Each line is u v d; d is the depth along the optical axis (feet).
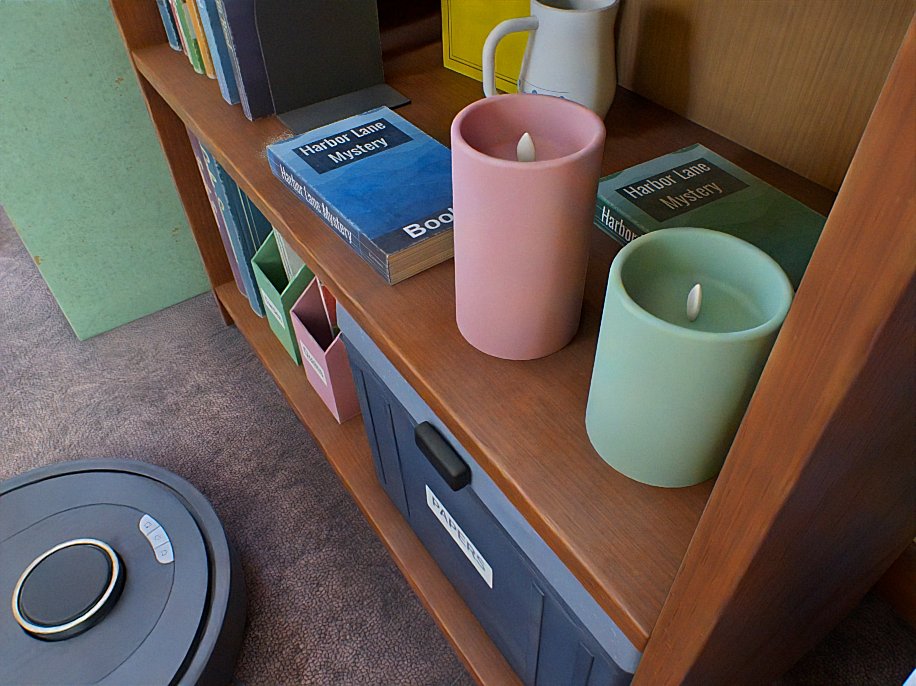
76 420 2.920
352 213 1.517
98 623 2.034
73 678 1.924
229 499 2.628
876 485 0.860
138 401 2.988
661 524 1.048
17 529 2.262
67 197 2.846
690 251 1.045
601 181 1.588
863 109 1.544
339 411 2.518
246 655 2.213
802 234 1.428
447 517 1.778
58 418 2.930
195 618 2.038
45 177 2.754
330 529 2.528
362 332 1.699
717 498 0.663
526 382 1.258
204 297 3.472
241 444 2.812
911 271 0.415
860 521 0.983
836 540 0.952
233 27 1.811
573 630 1.346
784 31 1.621
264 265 2.724
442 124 1.963
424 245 1.451
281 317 2.638
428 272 1.490
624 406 1.017
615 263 0.975
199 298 3.467
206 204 2.881
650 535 1.035
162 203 3.093
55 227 2.888
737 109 1.815
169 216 3.147
